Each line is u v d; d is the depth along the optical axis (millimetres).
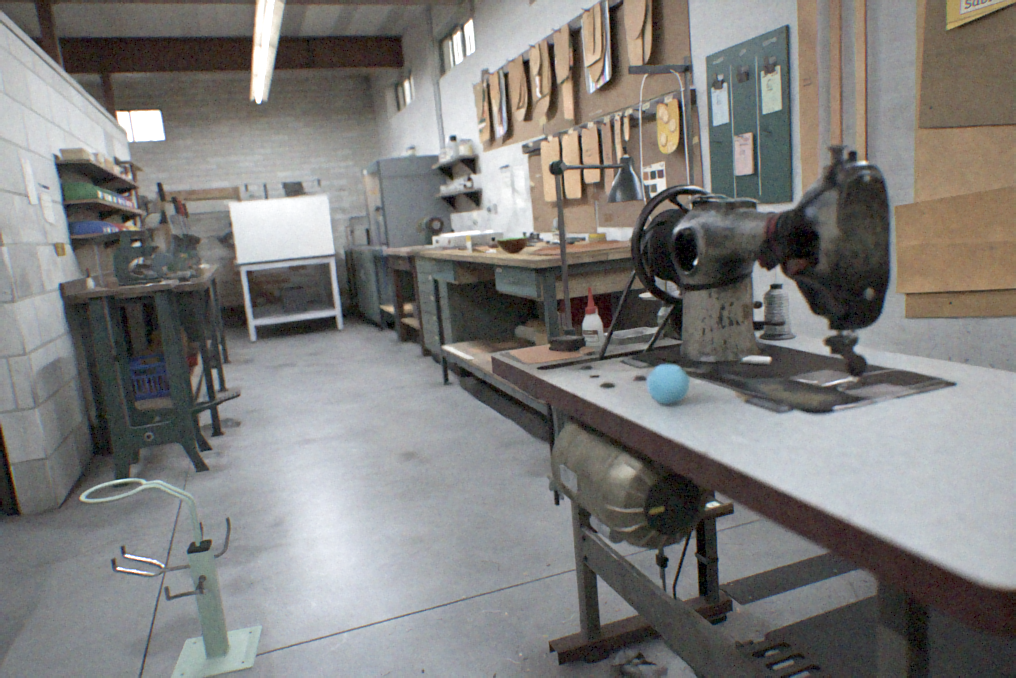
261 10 5036
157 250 8920
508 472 3061
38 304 3286
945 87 1986
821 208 1045
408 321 6427
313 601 2138
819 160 2395
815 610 1860
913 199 2149
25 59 3705
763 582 1999
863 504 696
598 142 3906
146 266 6252
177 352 3356
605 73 3628
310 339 7419
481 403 4237
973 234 1969
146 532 2773
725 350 1336
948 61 1967
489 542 2419
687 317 1378
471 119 5866
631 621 1794
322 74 9098
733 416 1010
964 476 739
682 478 1144
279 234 7496
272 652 1895
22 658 1976
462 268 4176
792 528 740
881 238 1044
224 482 3265
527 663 1750
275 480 3229
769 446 878
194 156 8926
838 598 1904
